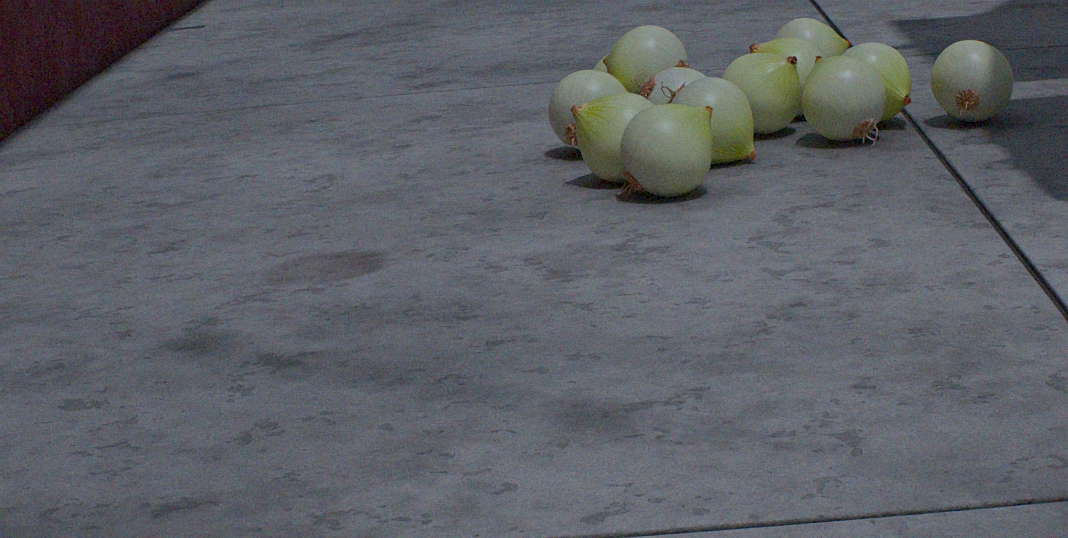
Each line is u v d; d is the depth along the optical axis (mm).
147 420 1324
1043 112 2057
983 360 1292
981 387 1241
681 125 1784
